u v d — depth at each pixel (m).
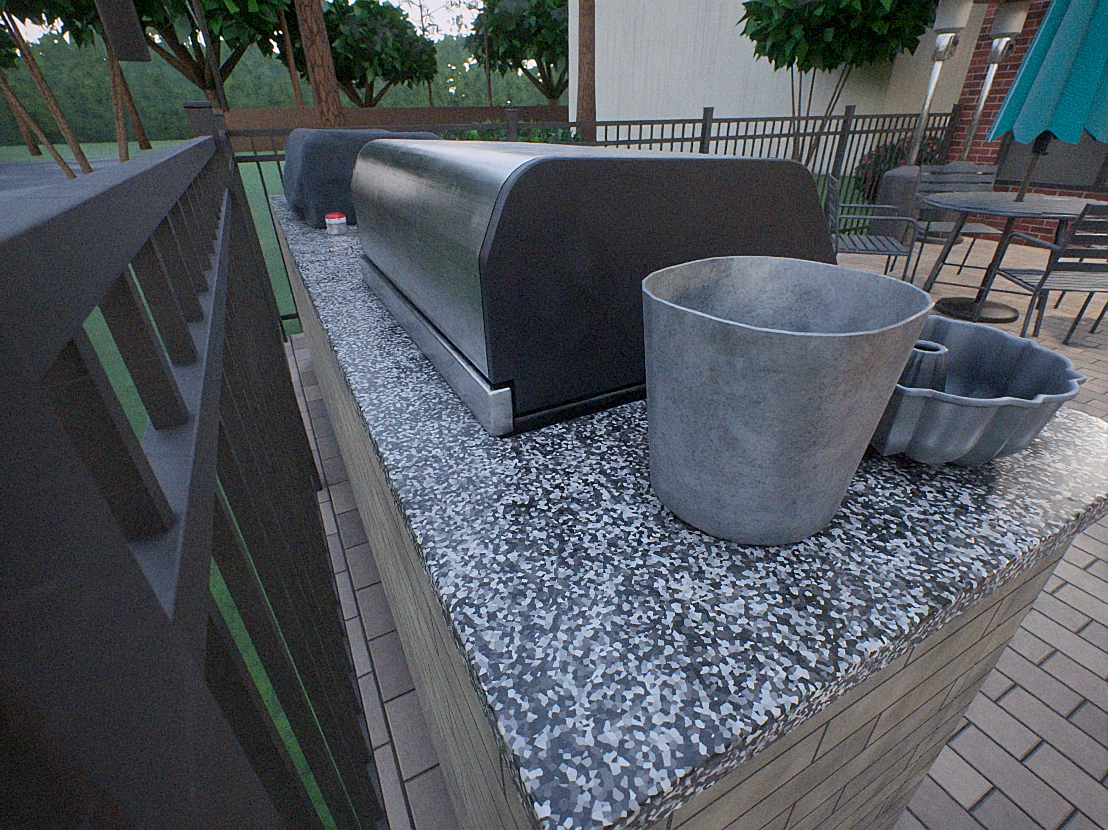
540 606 0.396
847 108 4.930
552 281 0.559
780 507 0.415
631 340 0.645
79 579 0.101
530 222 0.519
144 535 0.227
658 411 0.447
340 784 0.535
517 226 0.514
